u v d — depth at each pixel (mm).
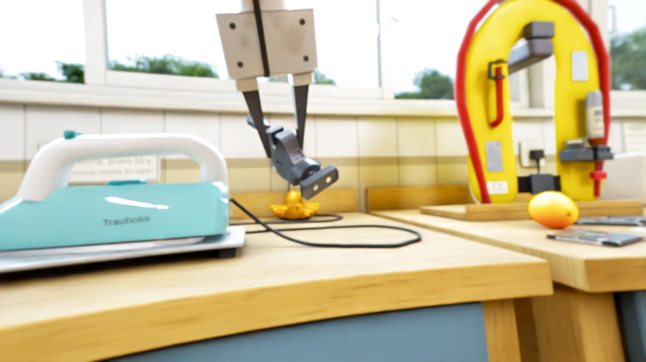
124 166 813
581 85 784
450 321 333
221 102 856
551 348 426
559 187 756
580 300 393
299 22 314
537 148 1111
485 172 712
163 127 844
